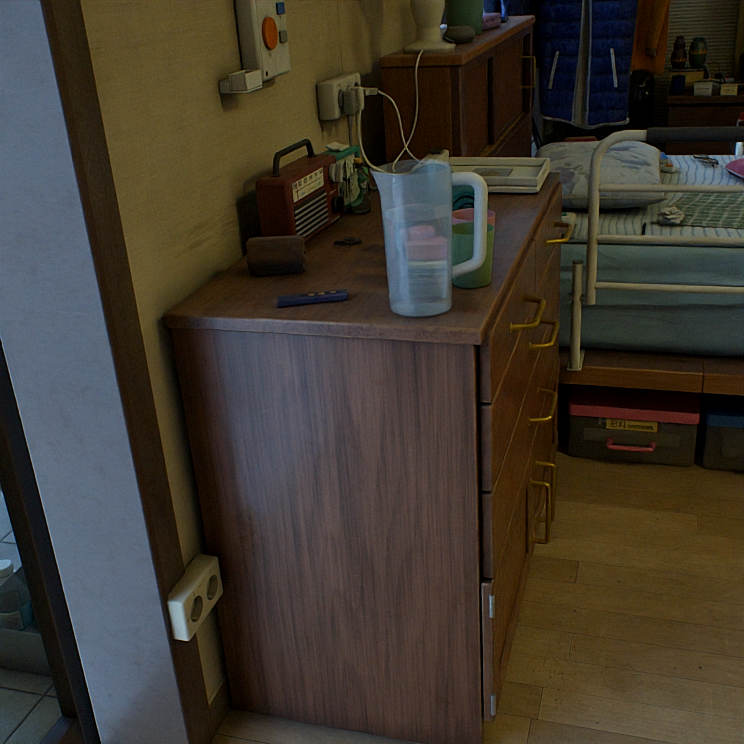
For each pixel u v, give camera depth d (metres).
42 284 1.140
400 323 1.178
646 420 2.190
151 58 1.218
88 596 1.356
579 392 2.287
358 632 1.428
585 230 2.207
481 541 1.317
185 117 1.315
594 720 1.515
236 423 1.324
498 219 1.608
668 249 2.083
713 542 1.938
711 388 2.078
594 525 2.018
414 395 1.221
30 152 1.065
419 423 1.238
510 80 2.754
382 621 1.405
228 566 1.447
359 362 1.224
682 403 2.201
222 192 1.441
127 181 1.182
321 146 1.848
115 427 1.205
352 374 1.235
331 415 1.272
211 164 1.400
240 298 1.304
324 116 1.815
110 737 1.481
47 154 1.059
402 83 1.984
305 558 1.395
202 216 1.383
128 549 1.293
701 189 1.873
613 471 2.220
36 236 1.112
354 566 1.375
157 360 1.284
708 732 1.479
